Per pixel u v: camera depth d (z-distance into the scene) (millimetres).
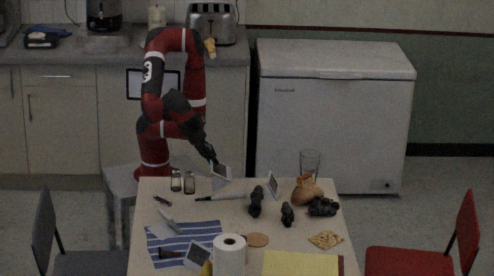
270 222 3128
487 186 4980
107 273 3249
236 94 4433
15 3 4525
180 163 3884
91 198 4664
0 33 4396
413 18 4893
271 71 4369
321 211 3160
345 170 4682
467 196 3286
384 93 4469
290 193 3341
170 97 3041
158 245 2945
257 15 4835
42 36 4354
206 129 4520
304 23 4874
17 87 4336
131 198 3584
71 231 4329
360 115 4524
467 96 5158
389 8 4856
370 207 4700
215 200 3265
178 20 4814
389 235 4425
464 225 3208
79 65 4301
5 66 4275
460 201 4796
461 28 4938
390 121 4552
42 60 4232
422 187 4942
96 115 4443
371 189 4749
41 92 4359
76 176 4685
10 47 4368
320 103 4477
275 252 2925
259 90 4450
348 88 4444
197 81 3408
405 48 4983
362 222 4543
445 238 4410
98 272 3252
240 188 3364
